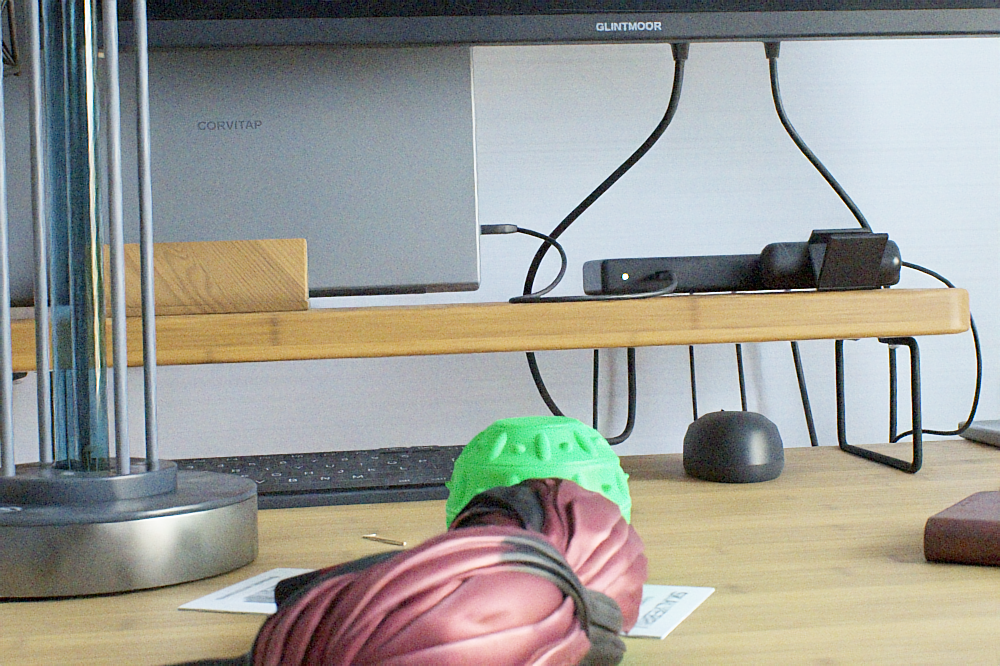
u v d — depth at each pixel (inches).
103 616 23.47
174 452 43.20
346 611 14.53
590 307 34.00
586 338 34.00
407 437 43.95
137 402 43.02
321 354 33.35
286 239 37.06
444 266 38.15
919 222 45.47
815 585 23.98
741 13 36.34
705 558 26.45
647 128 44.40
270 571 26.37
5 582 24.64
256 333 33.16
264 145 37.55
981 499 27.27
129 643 21.67
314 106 37.67
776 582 24.29
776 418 45.19
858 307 34.70
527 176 44.05
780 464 35.87
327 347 33.35
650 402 44.73
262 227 37.60
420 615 14.59
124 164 37.18
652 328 34.16
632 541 18.89
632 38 36.09
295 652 14.62
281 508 33.72
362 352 33.45
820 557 26.20
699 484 35.24
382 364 43.78
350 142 37.79
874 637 20.59
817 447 41.36
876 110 45.18
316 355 33.35
